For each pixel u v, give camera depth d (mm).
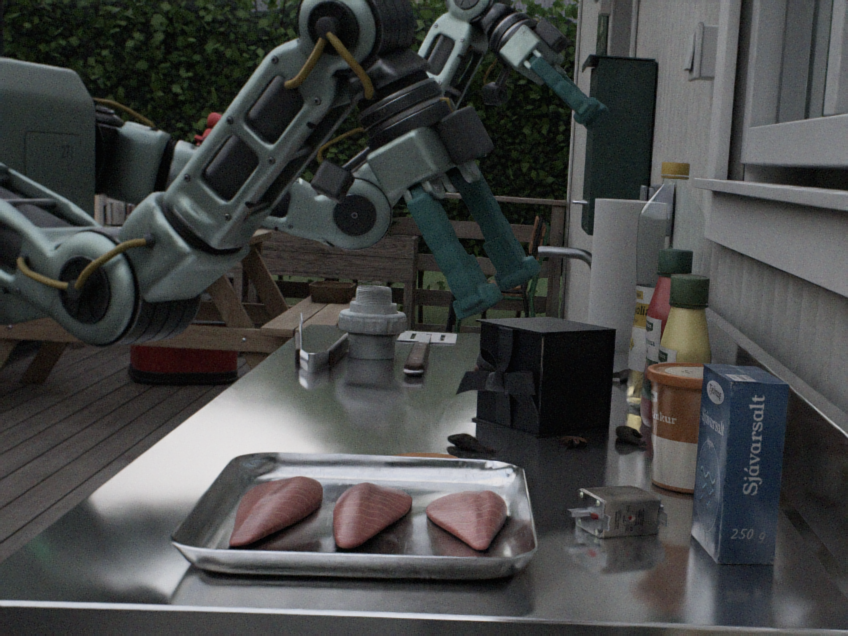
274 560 892
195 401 6167
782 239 1444
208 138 1040
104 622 838
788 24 1888
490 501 1055
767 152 1753
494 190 9094
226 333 5540
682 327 1319
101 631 838
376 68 980
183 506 1067
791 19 1887
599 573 962
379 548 970
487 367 1449
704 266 2175
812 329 1413
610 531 1054
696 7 2479
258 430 1365
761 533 1005
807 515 1113
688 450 1207
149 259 1083
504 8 1724
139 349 6512
